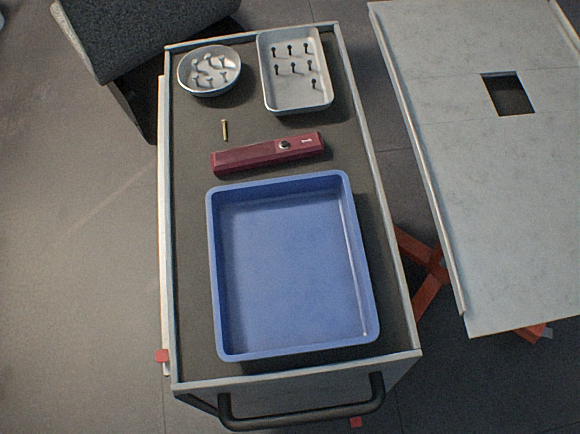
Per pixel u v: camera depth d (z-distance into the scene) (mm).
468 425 1545
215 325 803
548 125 947
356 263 866
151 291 1828
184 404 1639
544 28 1072
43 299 1837
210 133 1034
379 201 928
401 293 843
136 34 1735
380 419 1579
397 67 1031
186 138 1032
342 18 2399
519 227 853
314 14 2423
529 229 850
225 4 1900
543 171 900
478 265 827
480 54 1039
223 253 907
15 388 1684
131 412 1634
